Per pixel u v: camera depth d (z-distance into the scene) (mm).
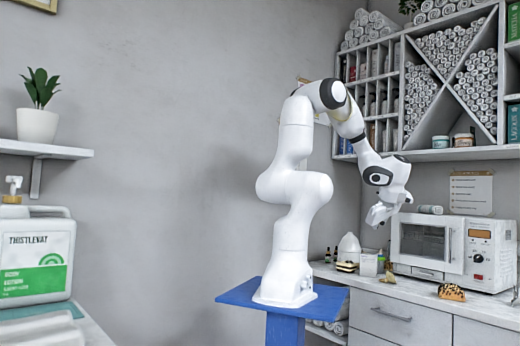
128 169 1241
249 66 1599
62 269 963
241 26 1573
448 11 1544
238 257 1544
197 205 1417
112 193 1204
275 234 1095
